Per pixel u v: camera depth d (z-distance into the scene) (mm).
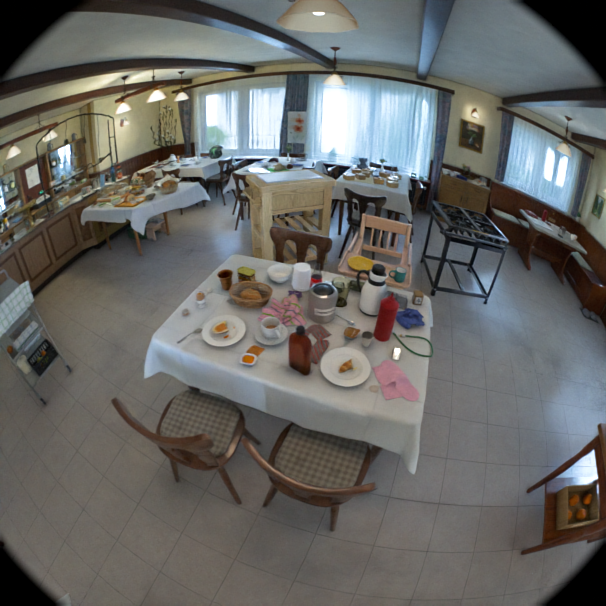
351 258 1780
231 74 4253
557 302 2882
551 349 2212
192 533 1152
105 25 789
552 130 2607
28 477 1065
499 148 3416
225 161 4239
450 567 931
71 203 2987
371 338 1261
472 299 2826
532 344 2284
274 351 1243
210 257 3318
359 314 1433
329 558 1091
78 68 1291
